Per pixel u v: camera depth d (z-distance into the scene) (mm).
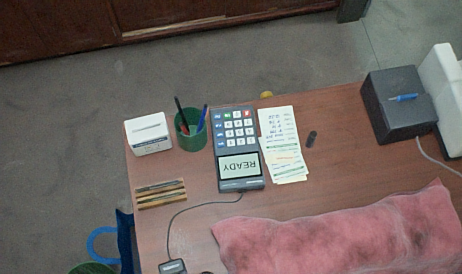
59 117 2063
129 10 1963
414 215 852
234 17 2119
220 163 936
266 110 1011
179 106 889
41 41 1967
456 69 895
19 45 1960
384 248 803
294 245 812
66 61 2171
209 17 2116
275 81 2120
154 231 919
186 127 956
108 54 2182
